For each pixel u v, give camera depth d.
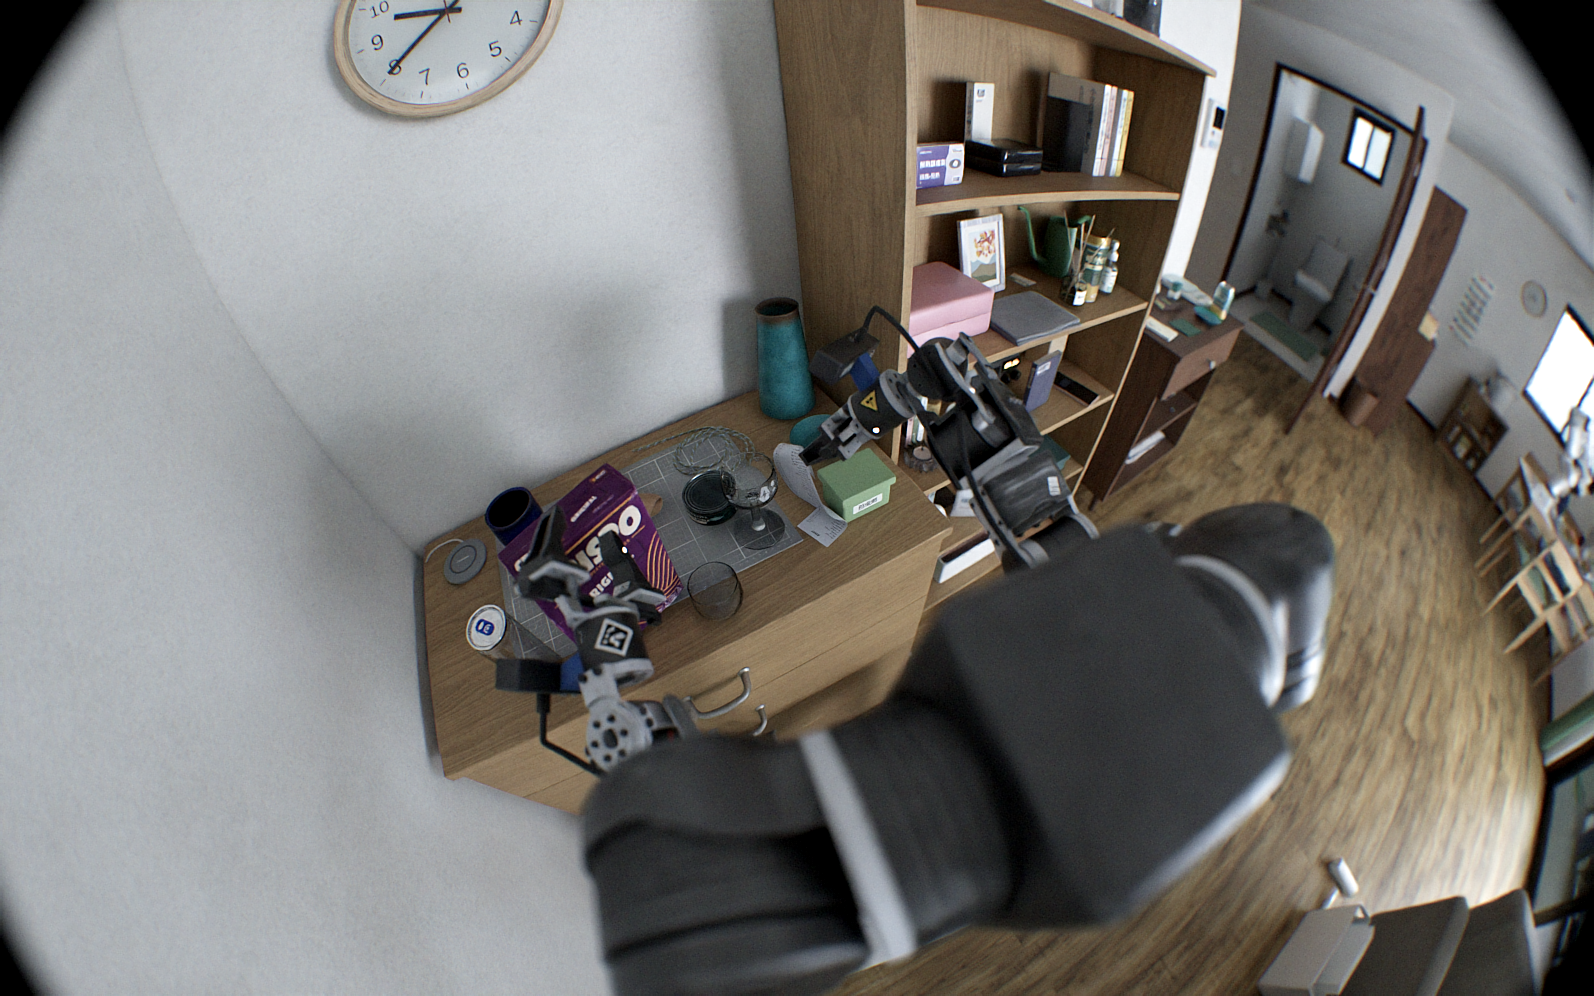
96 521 0.127
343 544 0.557
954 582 1.484
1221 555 0.182
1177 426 1.638
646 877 0.130
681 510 0.770
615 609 0.382
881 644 0.942
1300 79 1.194
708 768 0.157
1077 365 1.201
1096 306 0.878
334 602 0.490
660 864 0.131
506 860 0.592
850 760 0.153
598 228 0.598
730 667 0.695
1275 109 1.346
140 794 0.107
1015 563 0.412
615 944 0.116
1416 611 1.105
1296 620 0.153
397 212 0.426
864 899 0.122
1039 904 0.114
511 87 0.392
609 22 0.382
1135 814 0.103
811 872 0.137
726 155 0.601
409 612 0.688
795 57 0.478
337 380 0.519
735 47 0.475
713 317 0.800
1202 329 1.131
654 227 0.638
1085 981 0.791
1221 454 1.795
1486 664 0.758
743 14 0.438
